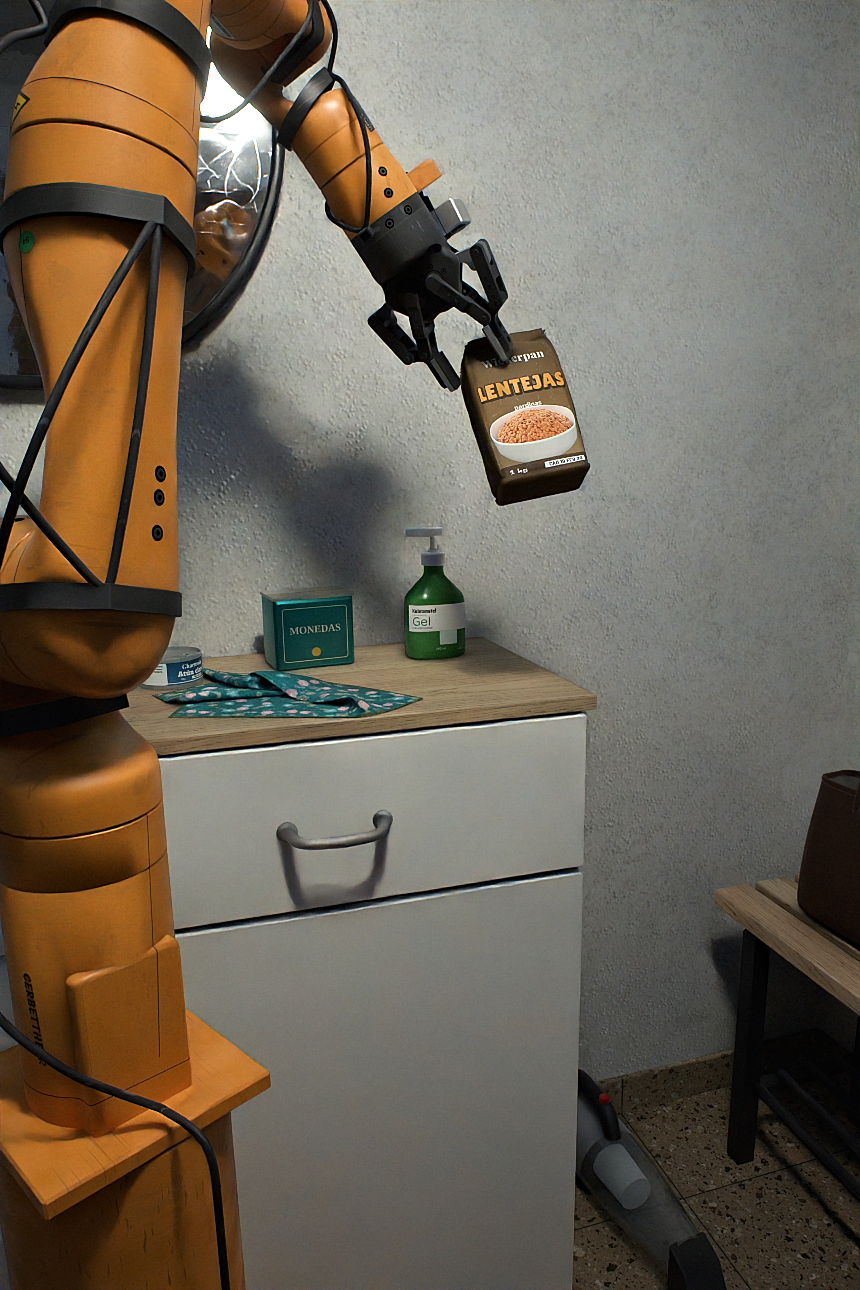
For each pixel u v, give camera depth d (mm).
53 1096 479
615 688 1365
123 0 406
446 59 1118
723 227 1272
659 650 1375
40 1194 436
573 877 974
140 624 442
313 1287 980
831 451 1398
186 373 1102
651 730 1399
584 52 1167
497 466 840
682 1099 1553
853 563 1451
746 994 1349
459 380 891
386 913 916
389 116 1112
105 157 410
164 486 452
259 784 850
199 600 1159
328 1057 929
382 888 909
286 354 1132
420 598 1109
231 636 1180
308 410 1153
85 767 458
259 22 648
